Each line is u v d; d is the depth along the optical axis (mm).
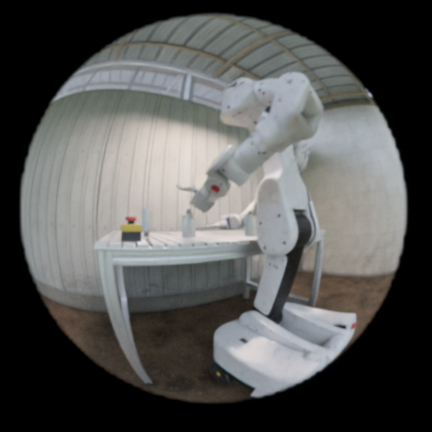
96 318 890
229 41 1157
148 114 1427
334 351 223
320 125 2228
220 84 2057
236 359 384
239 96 427
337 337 306
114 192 1242
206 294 1596
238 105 432
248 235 828
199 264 1599
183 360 665
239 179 451
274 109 323
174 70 1688
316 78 1421
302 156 735
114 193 1242
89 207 1121
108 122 1213
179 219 1529
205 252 563
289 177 558
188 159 1627
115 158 1260
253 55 1387
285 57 1257
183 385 407
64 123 918
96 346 510
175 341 876
